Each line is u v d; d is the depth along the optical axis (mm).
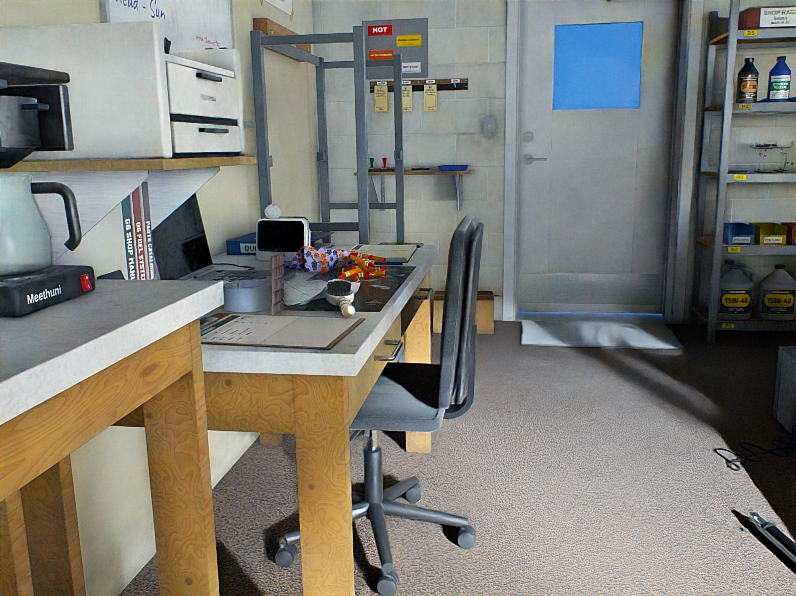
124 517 1851
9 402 671
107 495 1771
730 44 3727
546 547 2012
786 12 3705
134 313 934
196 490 1169
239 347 1260
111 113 1229
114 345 847
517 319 4664
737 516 2161
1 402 660
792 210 4263
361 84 2527
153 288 1105
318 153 3446
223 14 2397
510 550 2001
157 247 1686
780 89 3803
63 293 1006
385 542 1877
